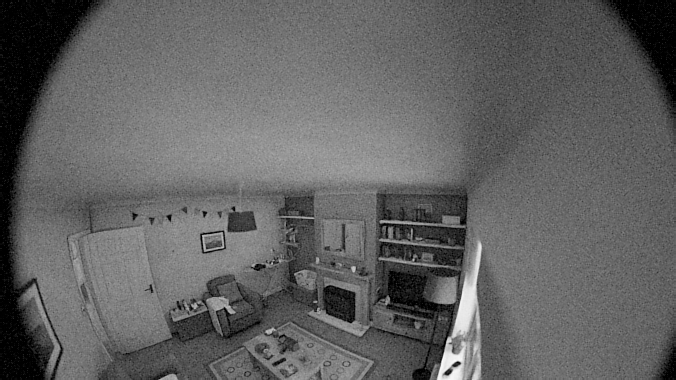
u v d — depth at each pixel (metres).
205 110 0.291
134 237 1.694
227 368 1.868
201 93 0.229
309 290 3.814
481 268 1.230
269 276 4.252
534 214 0.182
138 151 0.368
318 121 0.447
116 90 0.108
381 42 0.174
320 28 0.148
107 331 1.150
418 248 2.947
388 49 0.187
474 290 1.479
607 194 0.051
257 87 0.259
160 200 2.129
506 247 0.314
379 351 2.523
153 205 2.036
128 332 1.420
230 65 0.184
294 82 0.263
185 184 1.285
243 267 3.647
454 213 2.583
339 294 3.239
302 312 3.603
